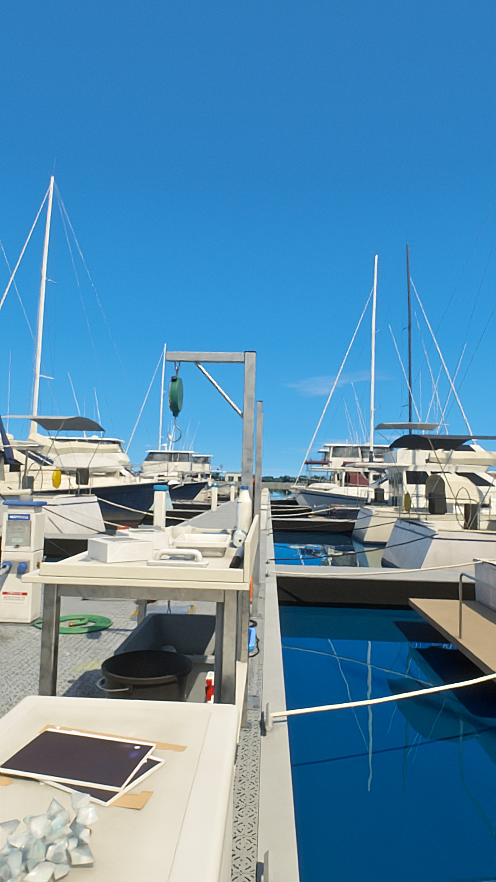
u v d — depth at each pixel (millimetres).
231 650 1477
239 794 2019
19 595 4266
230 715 1288
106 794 932
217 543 1918
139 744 1097
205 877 760
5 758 1059
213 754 1102
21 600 4262
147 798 936
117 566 1476
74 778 963
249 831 1806
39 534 4393
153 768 1025
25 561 4260
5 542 4307
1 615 4261
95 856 791
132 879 747
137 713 1278
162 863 780
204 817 894
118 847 812
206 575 1464
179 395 2959
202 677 1979
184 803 927
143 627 2353
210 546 1917
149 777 1005
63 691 2950
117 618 4525
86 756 1037
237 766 2218
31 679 3112
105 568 1477
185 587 1464
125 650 2054
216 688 1513
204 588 1462
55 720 1230
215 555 1931
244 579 1459
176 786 977
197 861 790
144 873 759
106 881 742
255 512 4754
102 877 750
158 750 1106
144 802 923
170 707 1324
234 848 1721
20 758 1021
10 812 889
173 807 914
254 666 3430
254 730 2544
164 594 1500
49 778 968
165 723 1230
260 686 3096
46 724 1209
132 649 2149
